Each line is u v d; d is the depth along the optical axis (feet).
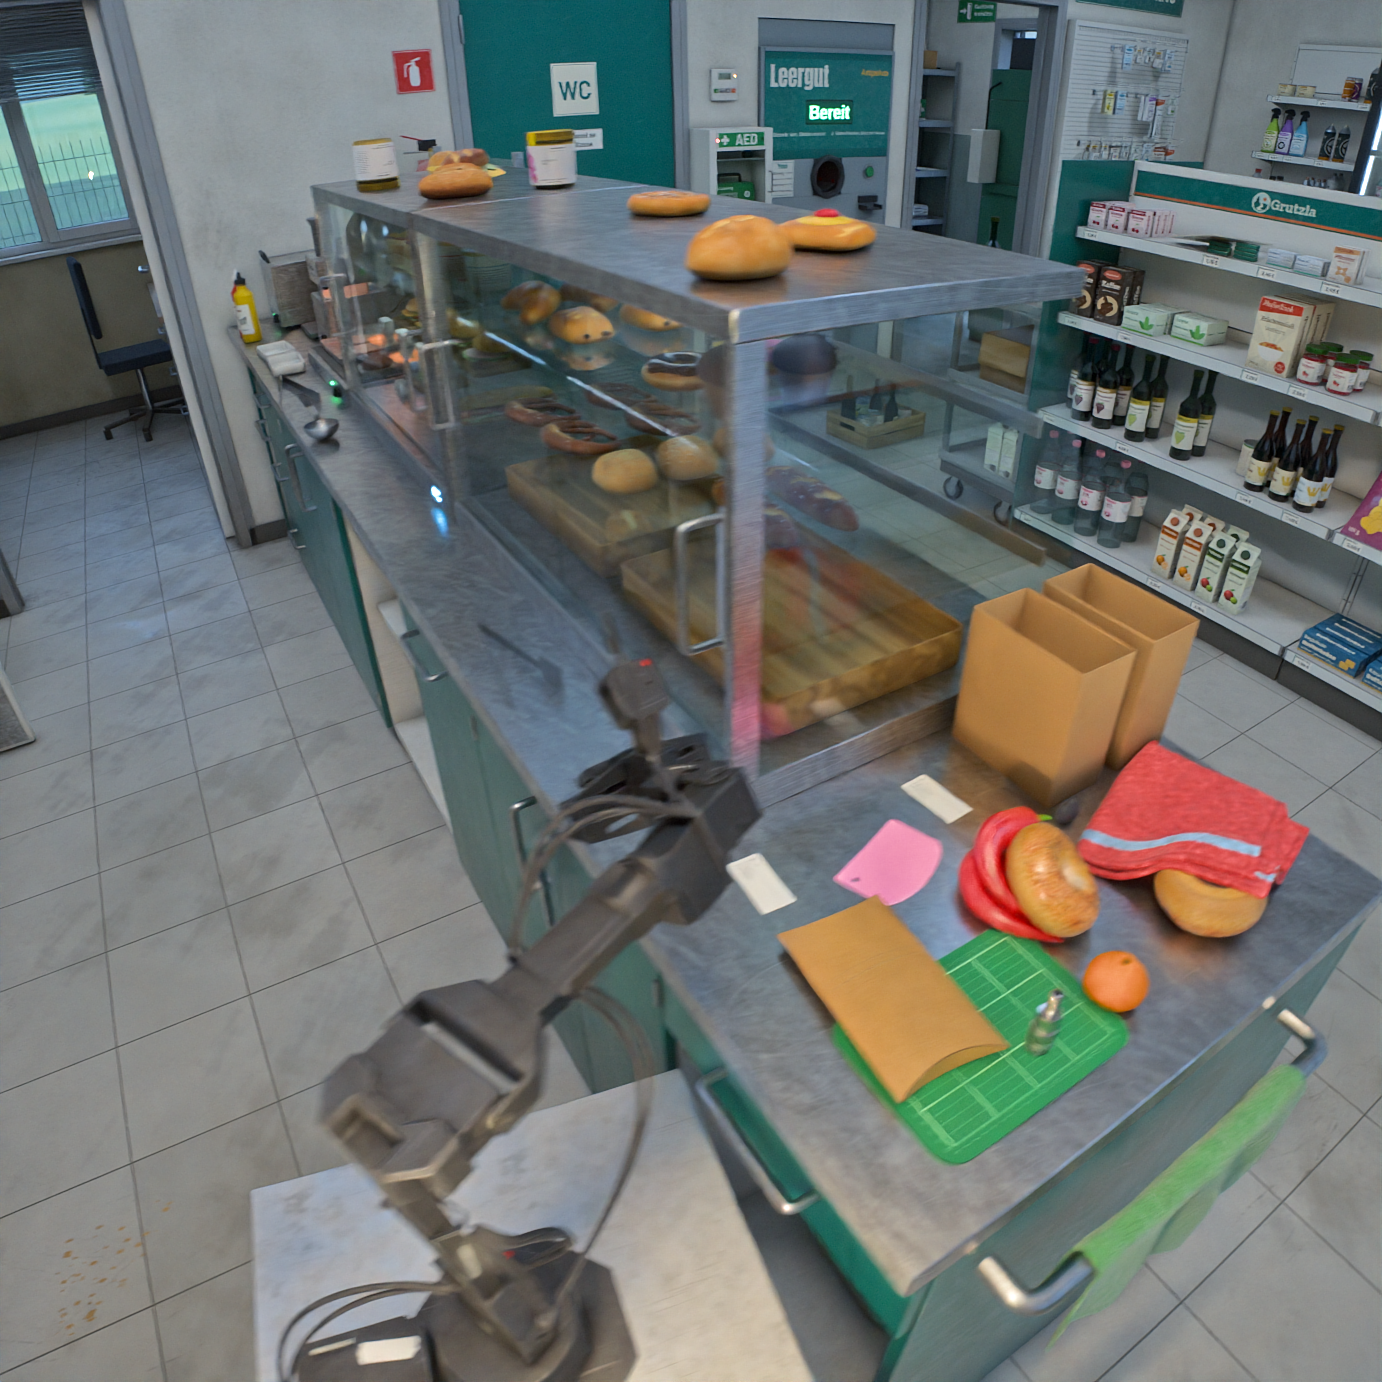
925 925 3.068
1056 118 15.640
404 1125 1.634
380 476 6.375
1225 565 9.486
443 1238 1.820
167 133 9.376
